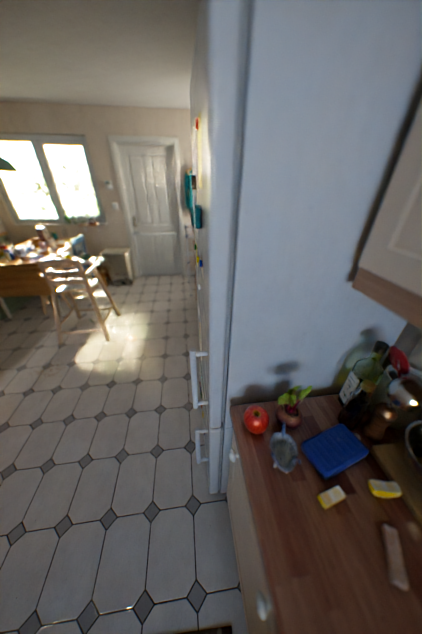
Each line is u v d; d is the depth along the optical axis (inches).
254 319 23.78
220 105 14.14
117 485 51.45
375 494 20.69
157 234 147.02
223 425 36.19
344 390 28.25
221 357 26.28
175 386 75.79
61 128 113.52
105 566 40.83
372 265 18.26
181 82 84.69
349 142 16.09
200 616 36.18
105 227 140.51
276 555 17.64
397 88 14.79
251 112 14.51
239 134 15.42
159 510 47.63
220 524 45.65
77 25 53.59
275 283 21.67
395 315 26.02
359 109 15.14
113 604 37.21
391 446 24.04
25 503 48.75
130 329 104.85
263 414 25.07
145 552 42.31
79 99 103.25
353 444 23.63
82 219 138.12
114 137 117.37
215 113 14.34
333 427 25.29
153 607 36.96
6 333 102.28
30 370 82.43
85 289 89.90
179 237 149.32
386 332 27.40
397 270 16.17
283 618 15.13
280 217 18.32
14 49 63.55
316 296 23.14
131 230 143.46
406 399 19.88
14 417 66.23
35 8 48.09
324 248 20.31
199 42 16.60
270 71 13.60
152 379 78.48
